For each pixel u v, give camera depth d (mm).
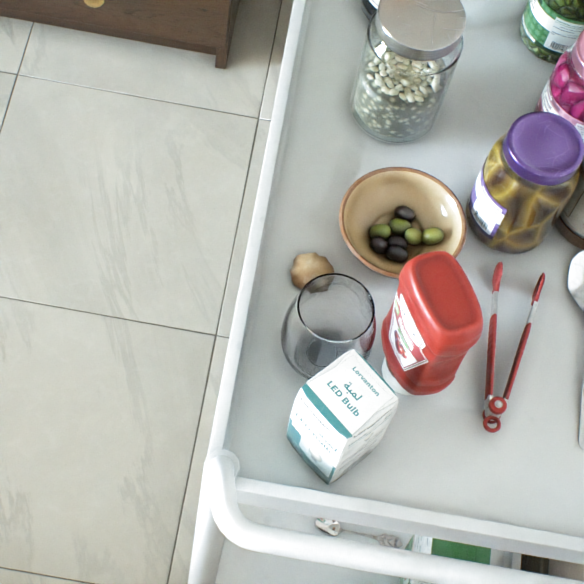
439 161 1292
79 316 1958
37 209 2032
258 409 1157
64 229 2021
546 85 1268
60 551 1798
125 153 2092
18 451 1856
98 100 2132
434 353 1048
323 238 1241
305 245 1236
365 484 1135
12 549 1793
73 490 1838
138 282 1992
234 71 2184
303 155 1280
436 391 1127
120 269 1999
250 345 1184
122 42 2189
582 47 1200
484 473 1150
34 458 1854
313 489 1129
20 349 1925
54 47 2172
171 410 1905
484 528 1105
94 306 1967
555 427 1176
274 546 1036
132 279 1994
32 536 1804
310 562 1695
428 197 1248
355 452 1084
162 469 1864
